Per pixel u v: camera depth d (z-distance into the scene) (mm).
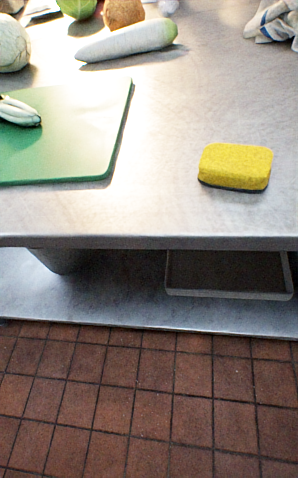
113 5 711
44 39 927
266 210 383
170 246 410
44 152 533
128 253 1172
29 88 704
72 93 649
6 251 1298
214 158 409
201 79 608
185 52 695
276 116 493
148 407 1057
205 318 963
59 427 1071
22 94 692
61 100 639
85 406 1096
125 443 1006
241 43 670
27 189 499
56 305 1093
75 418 1079
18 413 1124
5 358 1264
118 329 1249
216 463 931
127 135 539
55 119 595
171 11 870
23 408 1132
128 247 428
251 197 401
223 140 481
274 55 612
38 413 1112
